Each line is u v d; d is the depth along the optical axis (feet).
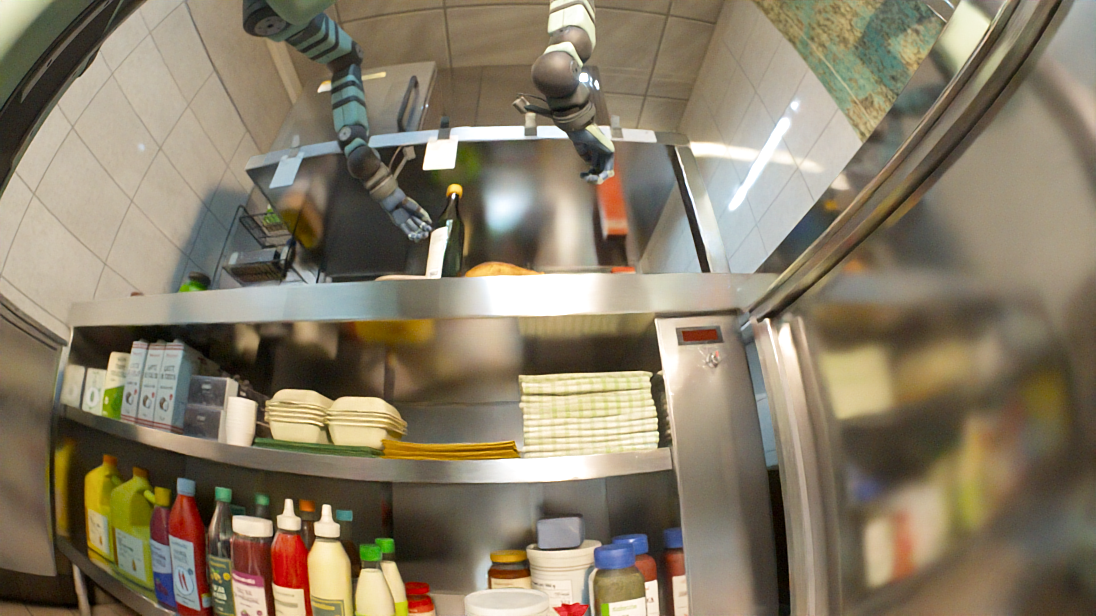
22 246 0.984
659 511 2.151
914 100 0.816
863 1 2.677
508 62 6.757
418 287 2.137
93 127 1.701
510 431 3.930
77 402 1.642
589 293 2.211
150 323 1.823
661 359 2.172
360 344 2.355
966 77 0.612
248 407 1.903
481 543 3.428
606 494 3.742
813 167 4.253
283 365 2.689
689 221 2.956
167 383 1.790
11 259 0.843
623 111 8.084
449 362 2.771
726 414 2.052
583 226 4.141
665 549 2.010
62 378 1.487
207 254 4.162
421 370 2.917
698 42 6.444
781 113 4.724
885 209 1.126
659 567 2.090
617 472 1.935
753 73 5.211
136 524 1.435
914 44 2.257
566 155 3.201
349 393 3.539
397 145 2.885
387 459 1.849
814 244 1.450
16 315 0.731
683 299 2.249
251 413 1.913
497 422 3.956
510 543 3.456
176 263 3.503
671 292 2.261
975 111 0.655
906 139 0.891
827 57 3.547
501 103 6.260
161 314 1.864
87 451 1.649
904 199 1.067
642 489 2.515
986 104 0.618
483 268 2.548
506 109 6.197
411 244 4.156
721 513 1.823
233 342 2.202
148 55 2.200
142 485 1.638
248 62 4.359
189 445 1.666
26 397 0.762
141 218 2.777
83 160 1.675
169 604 1.161
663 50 6.651
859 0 2.727
